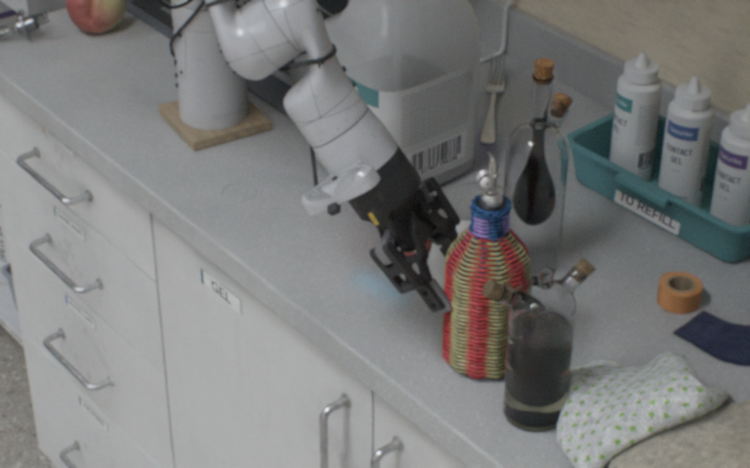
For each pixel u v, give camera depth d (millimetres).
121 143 2017
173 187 1928
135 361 2221
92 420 2452
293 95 1518
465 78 1862
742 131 1741
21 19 2241
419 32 1787
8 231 2459
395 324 1693
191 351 2053
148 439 2289
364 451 1767
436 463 1648
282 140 2025
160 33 2284
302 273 1774
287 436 1912
